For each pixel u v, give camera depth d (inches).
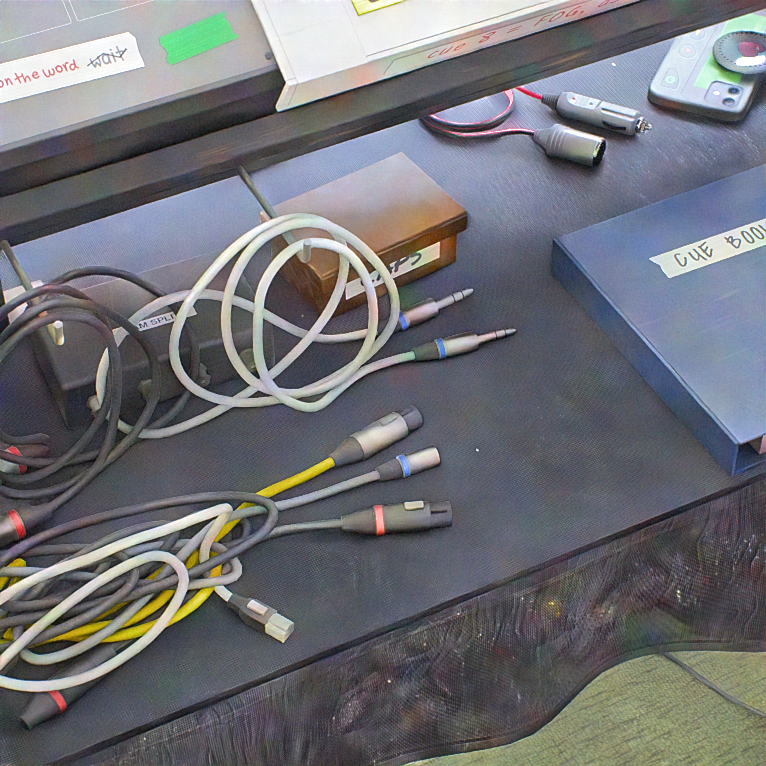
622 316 51.73
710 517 49.25
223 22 46.62
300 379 51.91
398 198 54.25
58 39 45.53
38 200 46.39
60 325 43.76
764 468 49.47
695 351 50.74
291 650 45.47
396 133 59.53
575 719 79.14
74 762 43.44
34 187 46.52
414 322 52.97
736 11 53.61
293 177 58.04
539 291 54.33
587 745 78.24
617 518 48.31
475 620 47.37
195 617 46.20
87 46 45.62
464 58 50.13
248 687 44.98
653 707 79.53
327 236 53.11
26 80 45.04
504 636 48.23
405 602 46.47
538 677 49.93
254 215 56.79
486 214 56.74
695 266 53.11
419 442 50.22
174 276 52.43
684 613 52.14
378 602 46.47
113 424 47.44
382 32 47.25
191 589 45.57
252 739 45.53
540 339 52.94
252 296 51.84
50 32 45.53
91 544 45.29
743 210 54.81
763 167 56.19
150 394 49.14
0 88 44.83
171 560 44.96
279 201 57.24
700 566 50.57
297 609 46.34
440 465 49.64
